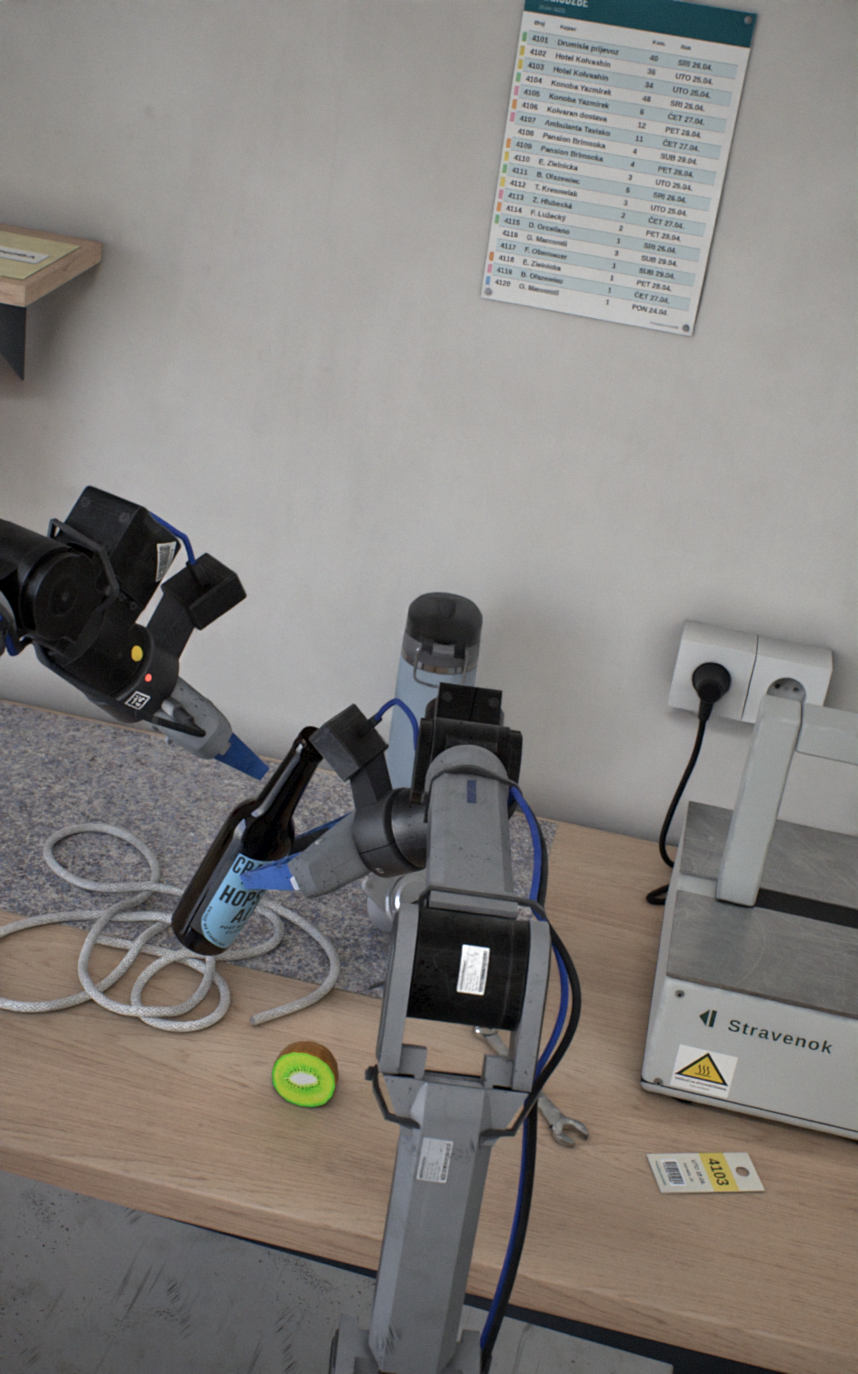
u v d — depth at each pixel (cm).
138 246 180.7
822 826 193.1
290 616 194.9
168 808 188.5
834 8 159.1
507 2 164.2
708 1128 154.5
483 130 169.4
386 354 180.4
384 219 174.8
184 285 181.5
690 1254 140.7
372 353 180.7
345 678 196.8
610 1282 136.9
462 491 185.0
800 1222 145.6
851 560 180.0
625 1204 144.8
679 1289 137.2
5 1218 130.2
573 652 190.2
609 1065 160.4
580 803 197.6
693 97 164.2
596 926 179.8
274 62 170.5
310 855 129.6
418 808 127.5
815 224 167.1
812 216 166.9
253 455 187.9
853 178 164.8
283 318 181.0
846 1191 149.7
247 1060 154.3
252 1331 124.0
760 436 176.5
